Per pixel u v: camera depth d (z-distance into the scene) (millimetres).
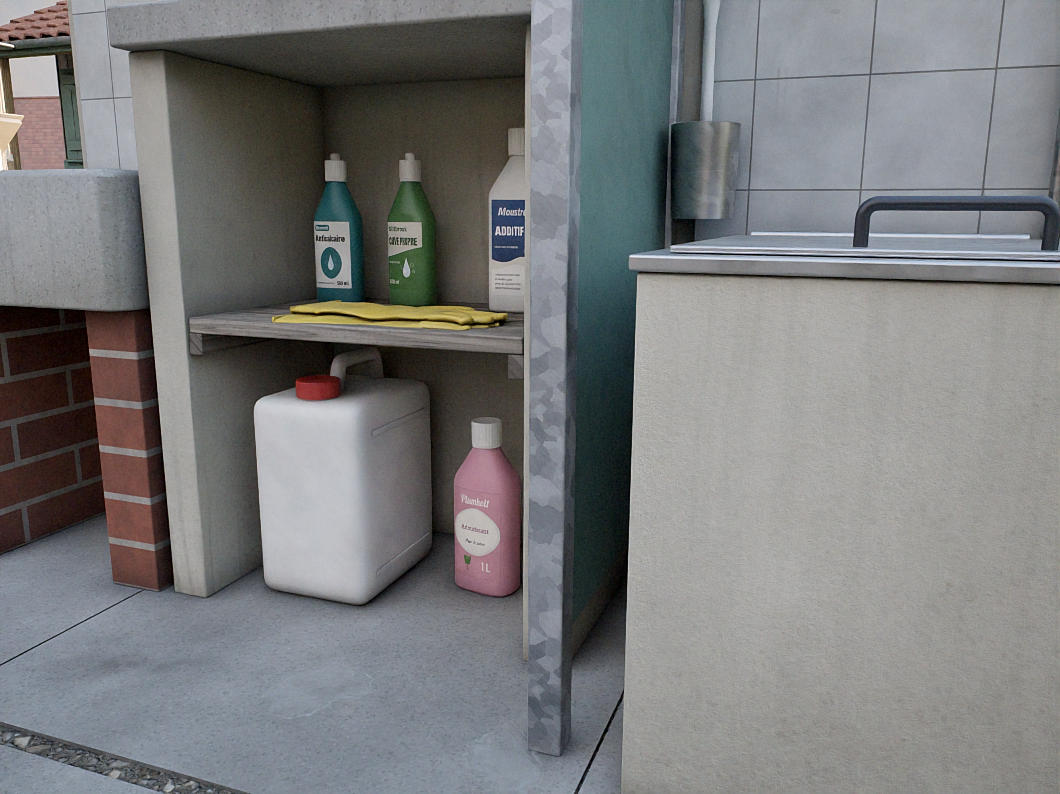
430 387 1460
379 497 1218
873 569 689
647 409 729
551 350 803
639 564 760
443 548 1442
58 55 9194
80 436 1531
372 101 1394
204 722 946
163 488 1259
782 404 689
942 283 631
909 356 649
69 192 1132
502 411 1421
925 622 683
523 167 1199
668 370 716
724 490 719
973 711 683
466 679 1037
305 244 1409
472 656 1091
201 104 1162
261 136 1284
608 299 964
